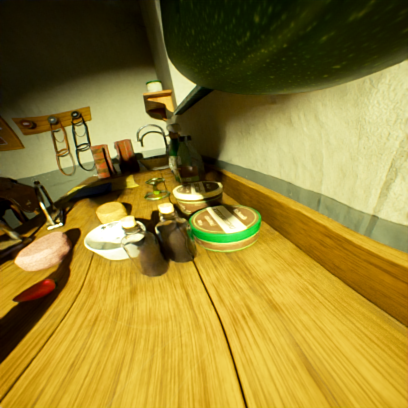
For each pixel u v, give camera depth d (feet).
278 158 0.867
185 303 0.482
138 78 4.293
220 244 0.740
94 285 0.576
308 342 0.343
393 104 0.326
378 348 0.340
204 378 0.316
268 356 0.329
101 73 3.981
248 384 0.307
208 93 1.443
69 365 0.370
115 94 4.360
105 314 0.450
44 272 0.662
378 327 0.365
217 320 0.404
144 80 4.367
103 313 0.454
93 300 0.503
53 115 4.074
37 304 0.517
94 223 1.205
